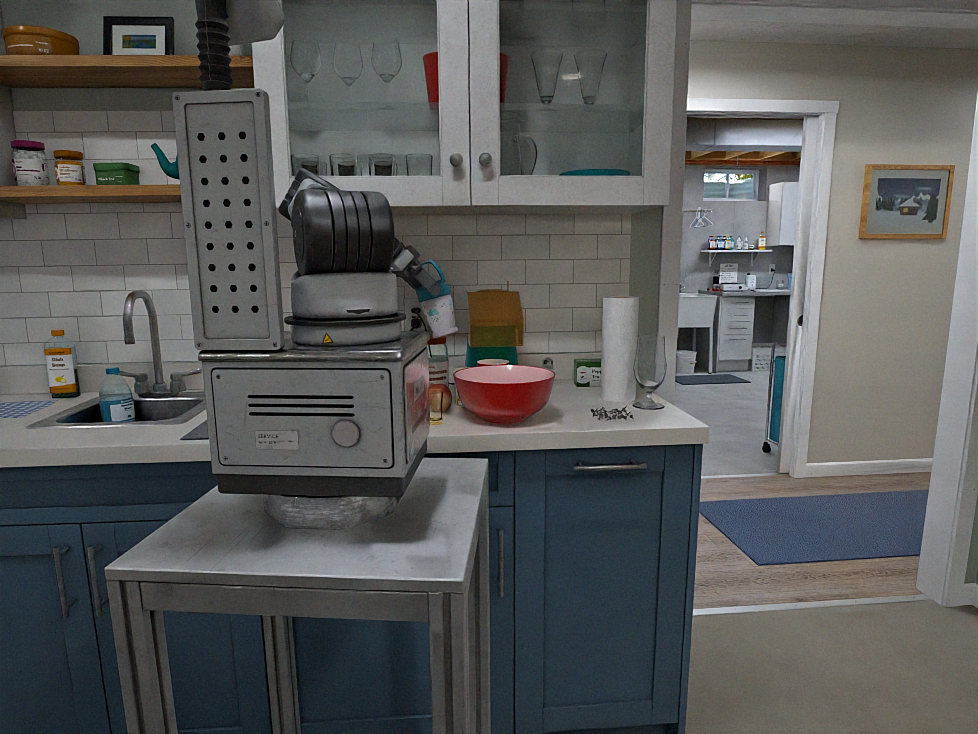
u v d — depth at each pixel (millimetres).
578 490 1452
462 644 685
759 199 7320
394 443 758
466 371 1568
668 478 1457
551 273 1932
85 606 1398
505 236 1900
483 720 1132
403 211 1723
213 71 695
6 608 1392
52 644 1416
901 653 2006
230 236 726
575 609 1508
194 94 697
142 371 1863
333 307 770
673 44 1539
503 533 1448
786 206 6911
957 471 2195
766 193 7180
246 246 727
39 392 1849
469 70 1519
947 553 2245
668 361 2007
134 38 1633
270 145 710
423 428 884
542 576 1476
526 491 1434
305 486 782
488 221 1888
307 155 1529
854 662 1967
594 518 1468
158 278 1840
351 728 1509
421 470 1023
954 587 2253
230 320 745
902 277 3469
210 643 1447
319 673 1484
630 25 1638
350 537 778
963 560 2235
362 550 742
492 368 1609
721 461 3935
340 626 1466
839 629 2144
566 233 1914
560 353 1968
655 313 1990
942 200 3388
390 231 791
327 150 1803
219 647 1451
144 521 1375
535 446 1386
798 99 3244
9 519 1348
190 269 734
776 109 3227
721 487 3491
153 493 1372
